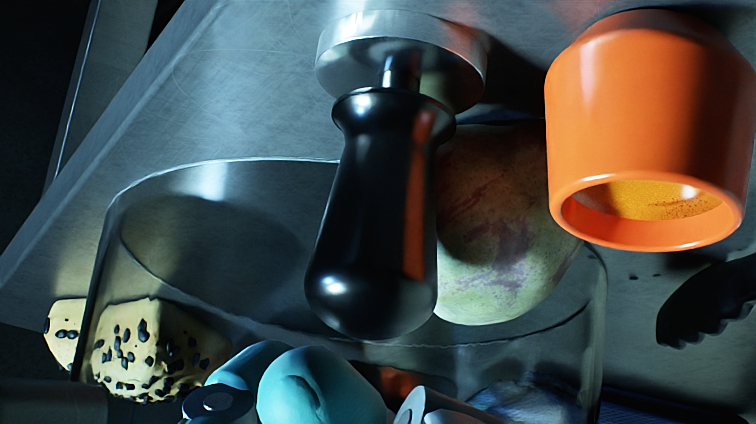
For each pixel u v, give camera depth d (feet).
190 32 1.457
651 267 1.911
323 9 1.354
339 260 1.262
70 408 0.497
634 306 2.079
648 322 2.143
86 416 0.507
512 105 1.498
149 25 2.838
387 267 1.252
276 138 1.665
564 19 1.310
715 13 1.262
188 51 1.478
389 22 1.331
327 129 1.621
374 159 1.315
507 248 1.423
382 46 1.345
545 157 1.431
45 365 6.155
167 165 1.792
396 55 1.359
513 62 1.405
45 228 2.104
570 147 1.224
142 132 1.701
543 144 1.437
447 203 1.415
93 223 2.047
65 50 6.702
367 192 1.295
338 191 1.318
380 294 1.250
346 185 1.313
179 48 1.491
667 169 1.166
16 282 2.399
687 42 1.203
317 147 1.674
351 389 0.795
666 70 1.194
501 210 1.411
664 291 1.998
